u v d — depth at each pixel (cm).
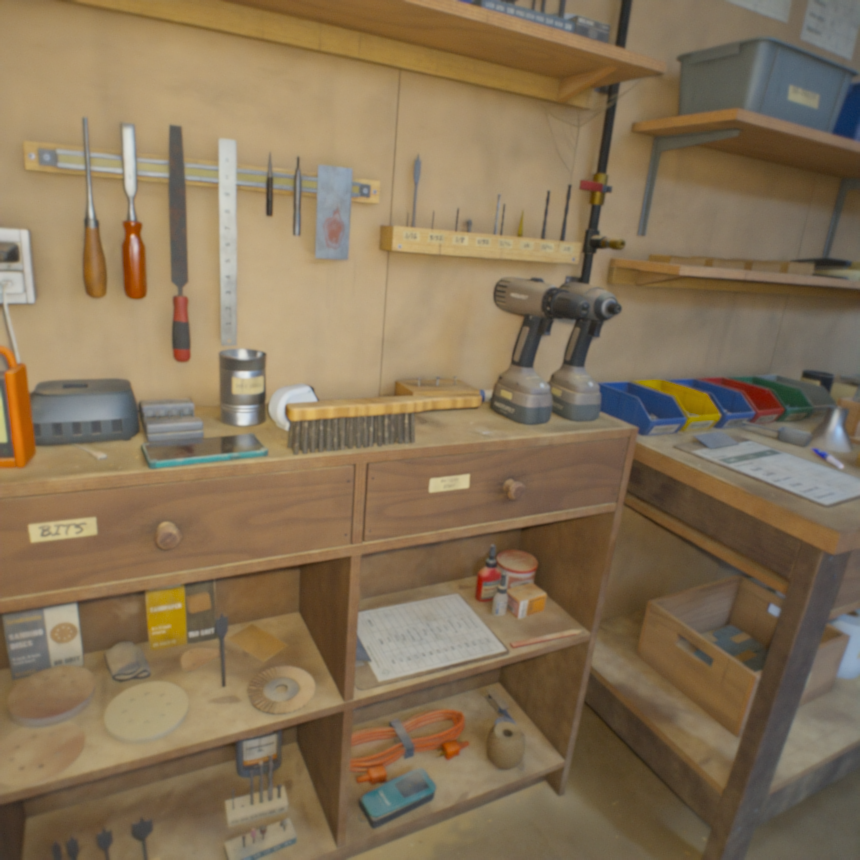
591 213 128.9
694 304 155.3
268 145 99.9
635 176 134.8
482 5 90.0
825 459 127.2
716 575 198.3
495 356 132.8
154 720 97.0
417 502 99.6
